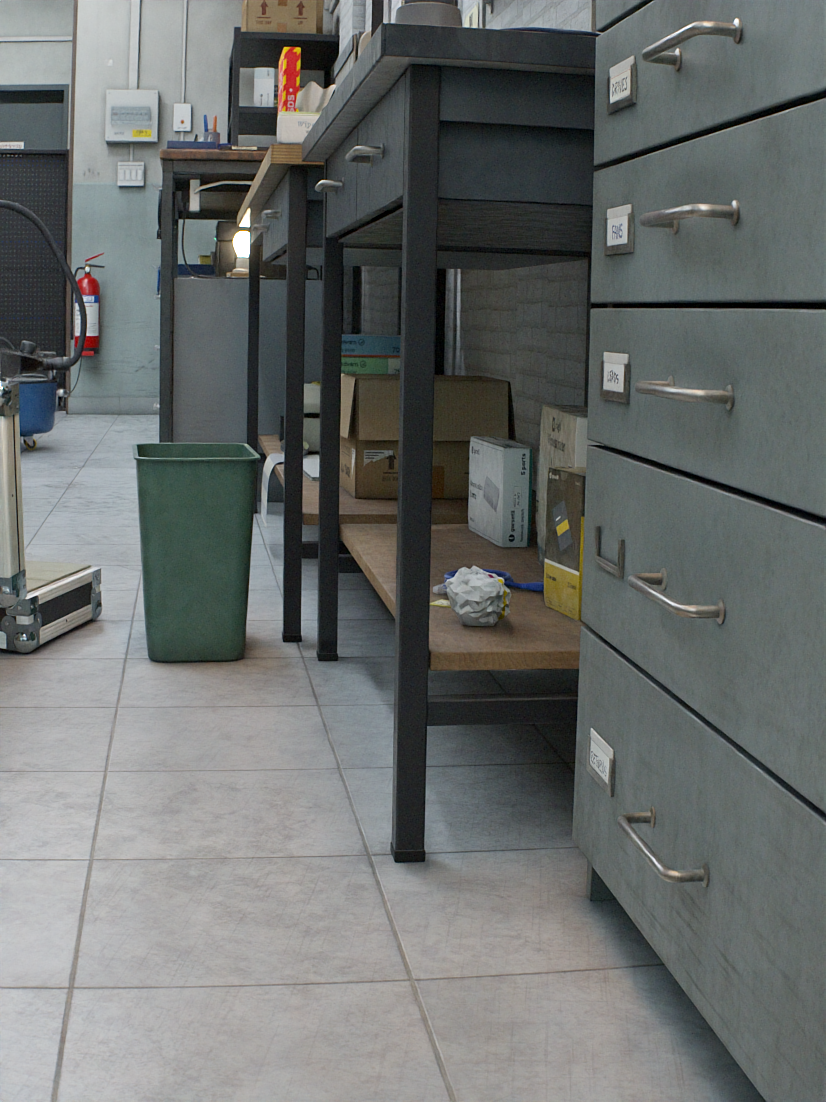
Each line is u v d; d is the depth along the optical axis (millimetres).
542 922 1357
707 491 1042
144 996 1177
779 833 906
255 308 4055
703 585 1050
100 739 1904
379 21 1773
